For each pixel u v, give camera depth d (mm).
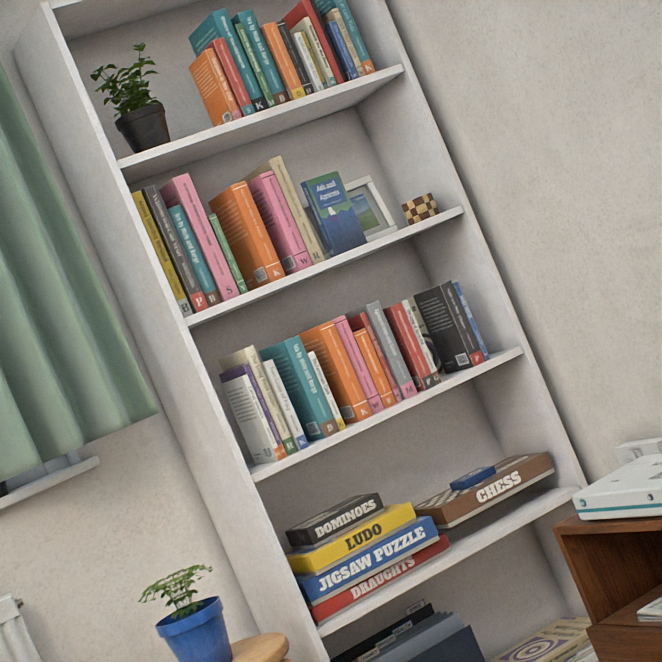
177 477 3032
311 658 2828
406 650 2990
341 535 2920
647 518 2408
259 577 2910
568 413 3142
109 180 2789
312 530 2900
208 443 2870
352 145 3307
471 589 3259
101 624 2911
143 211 2811
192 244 2847
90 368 2756
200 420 2859
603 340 2934
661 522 2356
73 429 2705
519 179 2973
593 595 2653
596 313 2920
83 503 2934
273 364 2869
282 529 3079
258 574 2908
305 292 3194
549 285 3023
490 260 3109
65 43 2759
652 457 2596
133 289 2907
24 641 2756
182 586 2715
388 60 3139
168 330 2822
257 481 2796
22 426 2657
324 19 3101
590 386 3034
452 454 3293
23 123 2854
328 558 2861
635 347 2853
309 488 3122
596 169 2750
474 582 3265
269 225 2980
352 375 2943
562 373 3104
